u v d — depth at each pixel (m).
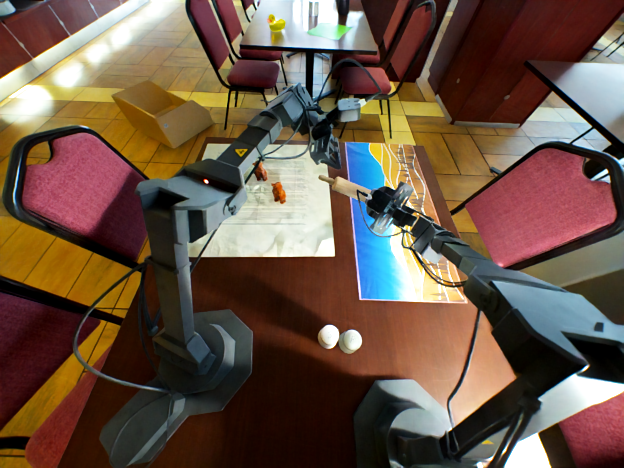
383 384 0.489
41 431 0.642
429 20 1.518
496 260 0.914
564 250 0.728
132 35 3.412
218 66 1.778
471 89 2.077
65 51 2.930
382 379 0.501
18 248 1.449
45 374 0.655
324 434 0.448
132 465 0.416
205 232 0.268
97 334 1.194
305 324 0.559
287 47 1.503
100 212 0.769
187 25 3.713
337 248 0.679
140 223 0.915
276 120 0.392
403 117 2.419
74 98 2.421
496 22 1.828
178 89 2.591
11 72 2.357
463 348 0.541
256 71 1.875
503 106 2.204
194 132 2.111
